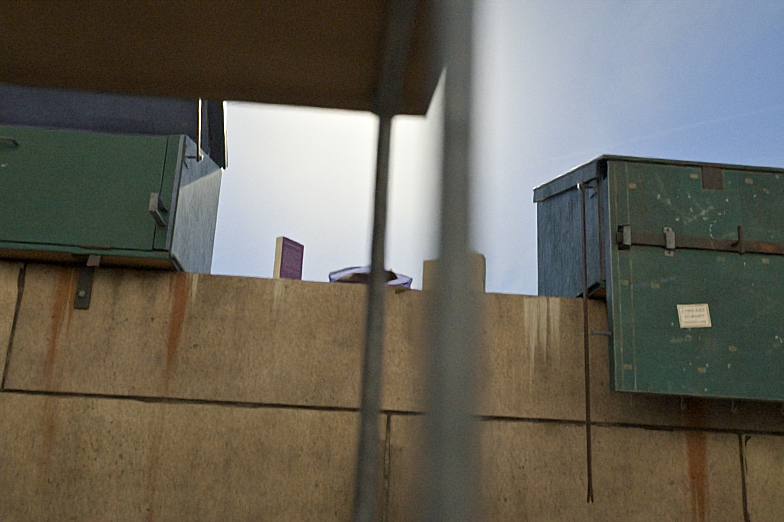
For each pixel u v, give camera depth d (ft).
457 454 0.814
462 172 0.904
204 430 6.889
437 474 0.810
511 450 7.055
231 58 2.645
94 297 7.135
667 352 6.714
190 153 7.500
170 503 6.695
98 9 2.402
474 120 0.929
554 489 6.987
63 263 7.289
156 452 6.803
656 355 6.699
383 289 2.662
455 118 0.923
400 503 6.848
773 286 6.965
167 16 2.421
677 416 7.266
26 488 6.638
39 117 9.154
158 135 9.288
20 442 6.738
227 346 7.109
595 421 7.216
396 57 2.448
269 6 2.344
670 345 6.734
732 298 6.901
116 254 6.896
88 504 6.640
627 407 7.250
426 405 0.840
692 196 7.150
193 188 7.768
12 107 9.076
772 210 7.175
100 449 6.773
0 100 9.023
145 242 6.947
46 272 7.167
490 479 6.969
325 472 6.872
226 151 9.400
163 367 7.010
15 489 6.627
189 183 7.550
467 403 0.832
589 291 7.479
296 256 8.103
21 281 7.151
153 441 6.825
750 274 6.980
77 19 2.461
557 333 7.395
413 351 7.237
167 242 6.967
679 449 7.179
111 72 2.777
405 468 6.936
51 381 6.899
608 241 7.024
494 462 7.013
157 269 7.337
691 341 6.759
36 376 6.901
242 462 6.837
